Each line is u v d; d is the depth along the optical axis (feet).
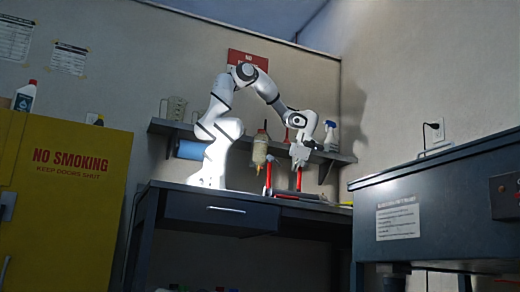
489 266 3.965
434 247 3.701
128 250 7.064
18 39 7.193
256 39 9.090
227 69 8.630
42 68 7.233
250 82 7.186
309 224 8.020
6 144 5.265
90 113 7.347
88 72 7.522
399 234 4.149
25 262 5.052
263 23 12.247
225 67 8.629
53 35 7.440
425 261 3.920
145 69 7.951
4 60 7.026
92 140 5.692
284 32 12.615
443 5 6.909
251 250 7.900
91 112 7.374
